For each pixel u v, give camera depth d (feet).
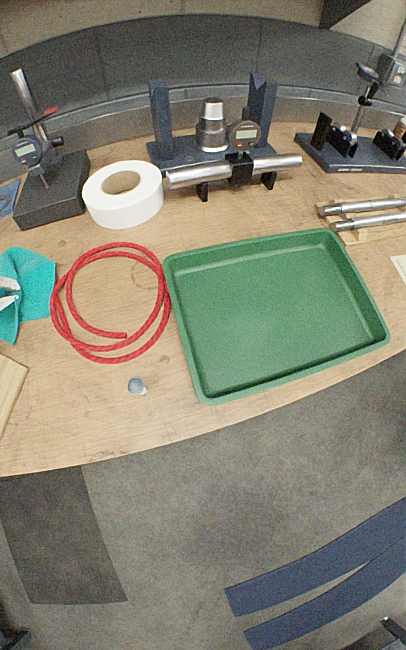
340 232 1.470
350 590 2.564
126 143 1.934
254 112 1.554
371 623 2.179
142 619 2.474
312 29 1.275
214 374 1.152
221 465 3.576
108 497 3.338
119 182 1.566
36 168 1.273
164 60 1.438
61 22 0.900
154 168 1.491
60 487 3.325
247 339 1.217
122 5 0.930
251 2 1.050
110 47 1.215
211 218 1.536
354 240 1.449
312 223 1.542
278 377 1.108
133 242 1.460
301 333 1.230
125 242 1.422
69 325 1.254
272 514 3.256
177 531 3.161
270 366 1.167
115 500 3.325
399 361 4.182
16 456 0.985
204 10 1.091
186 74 1.599
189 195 1.623
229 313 1.269
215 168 1.395
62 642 2.072
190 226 1.508
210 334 1.226
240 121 1.157
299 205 1.607
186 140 1.801
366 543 2.913
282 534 3.115
